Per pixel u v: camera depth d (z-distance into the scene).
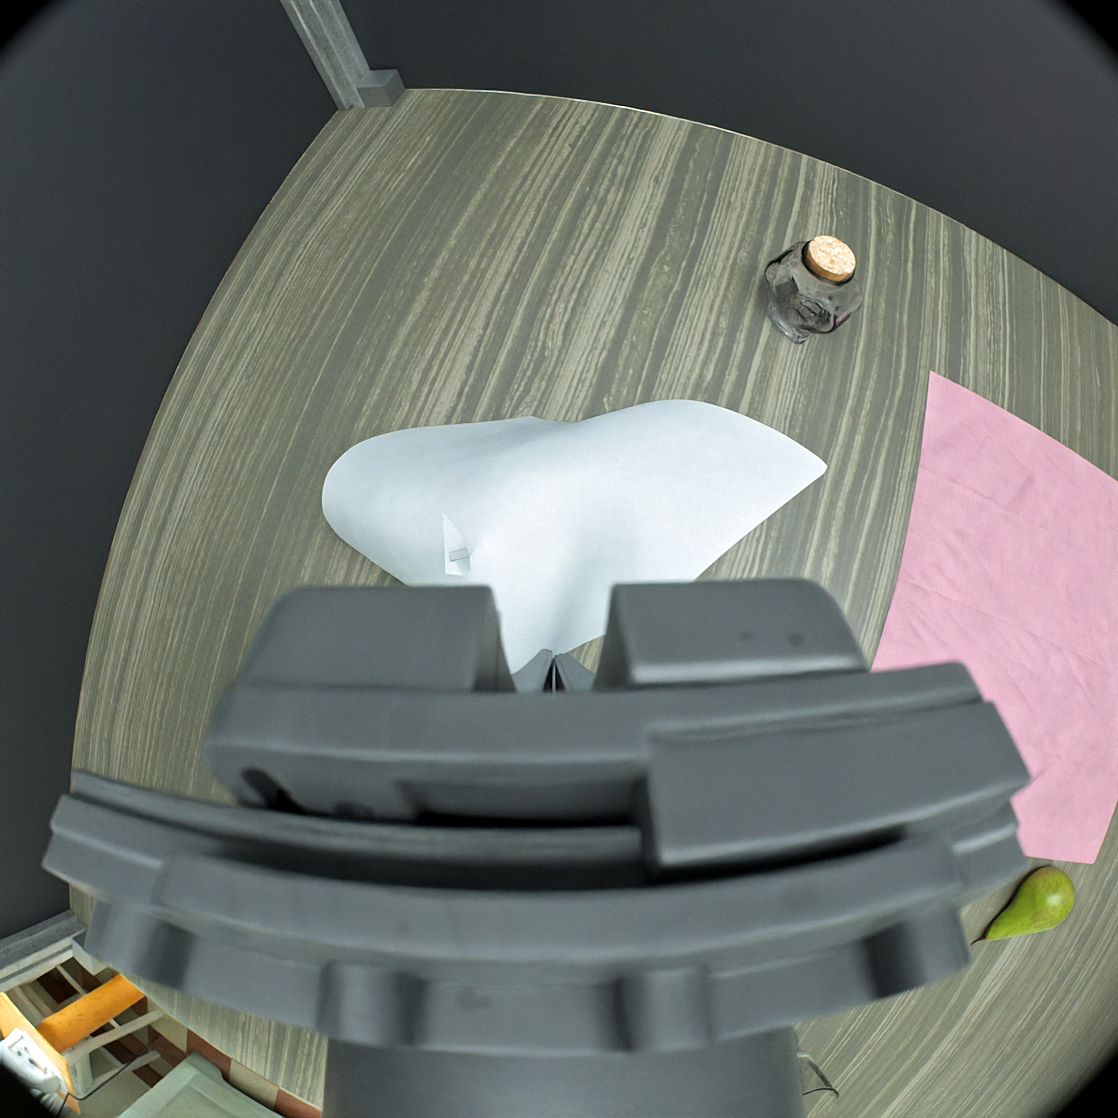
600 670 0.053
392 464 0.240
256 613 0.404
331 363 0.425
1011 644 0.343
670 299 0.404
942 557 0.359
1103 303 0.349
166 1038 1.125
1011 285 0.379
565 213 0.423
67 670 0.394
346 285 0.434
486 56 0.404
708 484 0.151
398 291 0.428
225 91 0.323
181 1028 1.128
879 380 0.381
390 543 0.215
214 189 0.383
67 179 0.231
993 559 0.354
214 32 0.265
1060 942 0.291
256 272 0.449
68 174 0.229
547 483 0.166
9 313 0.238
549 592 0.170
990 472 0.362
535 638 0.174
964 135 0.291
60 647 0.381
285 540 0.409
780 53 0.306
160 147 0.298
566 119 0.440
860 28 0.245
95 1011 0.767
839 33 0.260
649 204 0.418
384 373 0.418
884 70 0.274
